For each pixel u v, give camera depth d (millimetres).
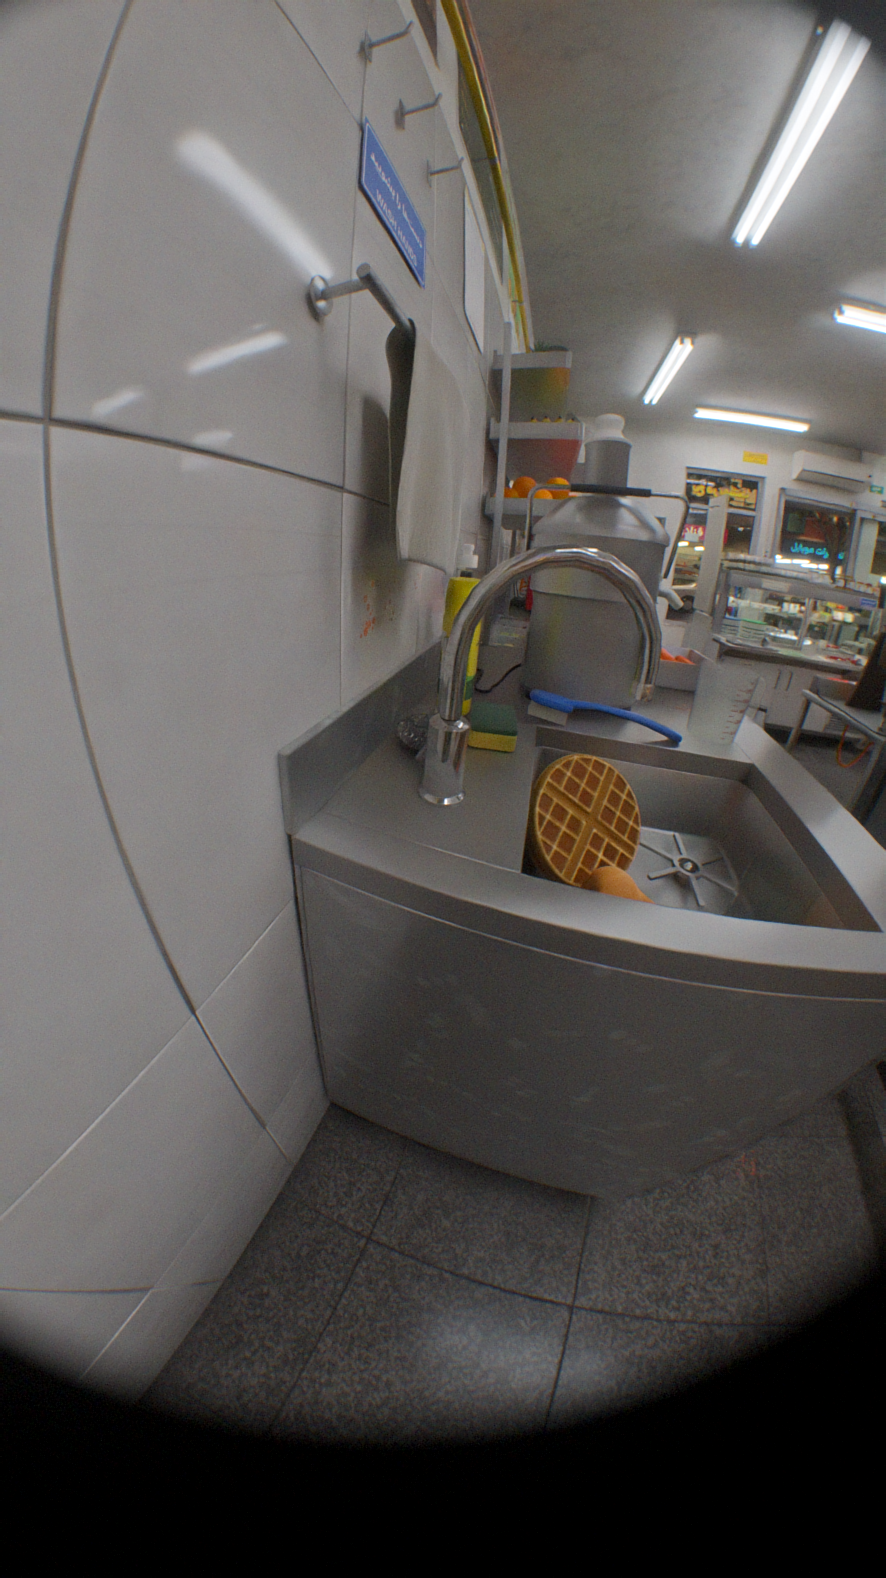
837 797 1561
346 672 401
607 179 909
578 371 2733
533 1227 354
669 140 644
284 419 245
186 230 134
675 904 390
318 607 332
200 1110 238
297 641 310
